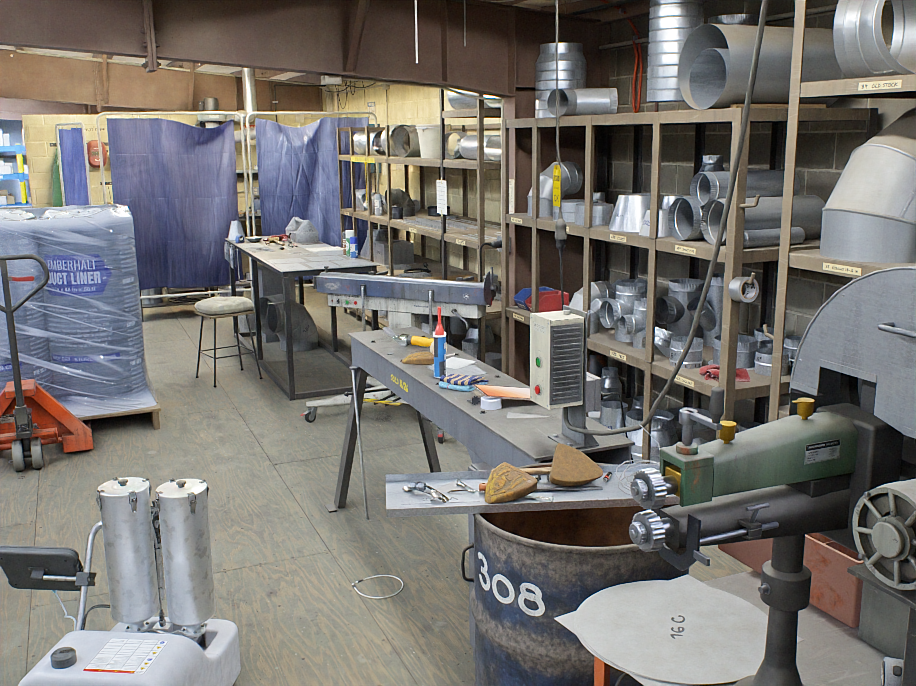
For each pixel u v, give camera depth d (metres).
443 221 6.826
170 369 7.355
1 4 4.683
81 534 4.293
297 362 7.531
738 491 1.458
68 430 5.364
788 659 1.594
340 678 3.124
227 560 4.009
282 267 6.387
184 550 2.879
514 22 5.690
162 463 5.221
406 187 9.609
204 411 6.208
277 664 3.212
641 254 5.886
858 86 3.184
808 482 1.523
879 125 4.082
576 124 4.943
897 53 3.620
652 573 2.153
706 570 3.862
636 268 5.846
